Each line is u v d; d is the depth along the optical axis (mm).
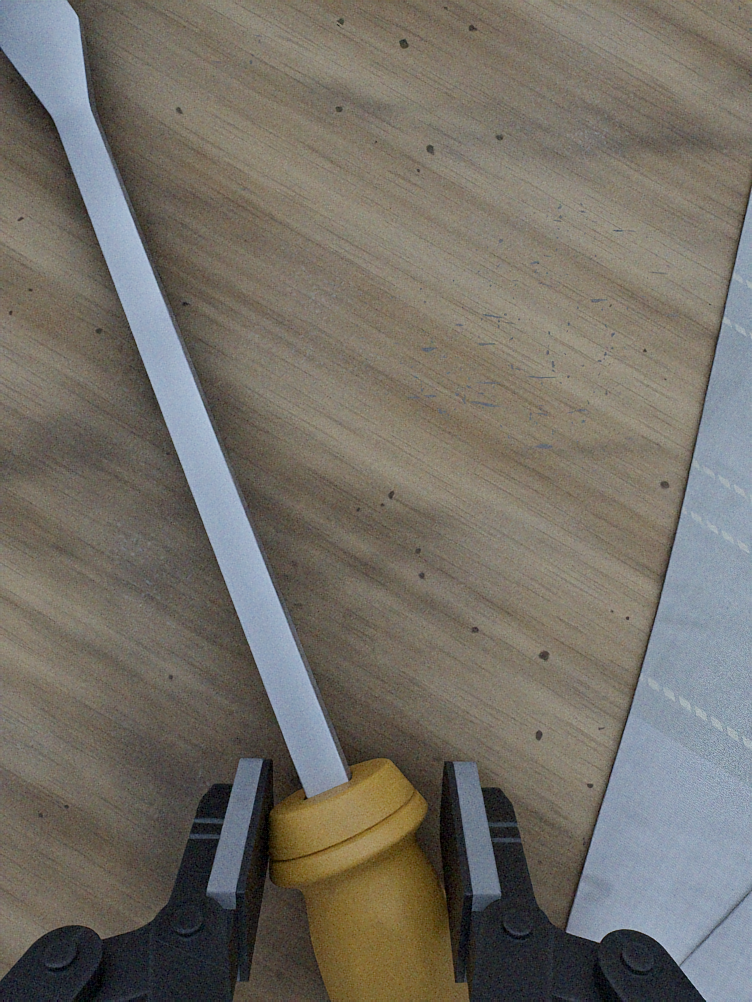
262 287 185
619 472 183
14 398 181
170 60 190
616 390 185
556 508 182
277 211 187
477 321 186
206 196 187
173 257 185
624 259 188
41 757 173
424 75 192
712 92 193
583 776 176
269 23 192
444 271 187
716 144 192
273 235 187
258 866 143
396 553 180
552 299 187
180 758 174
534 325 186
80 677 175
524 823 174
